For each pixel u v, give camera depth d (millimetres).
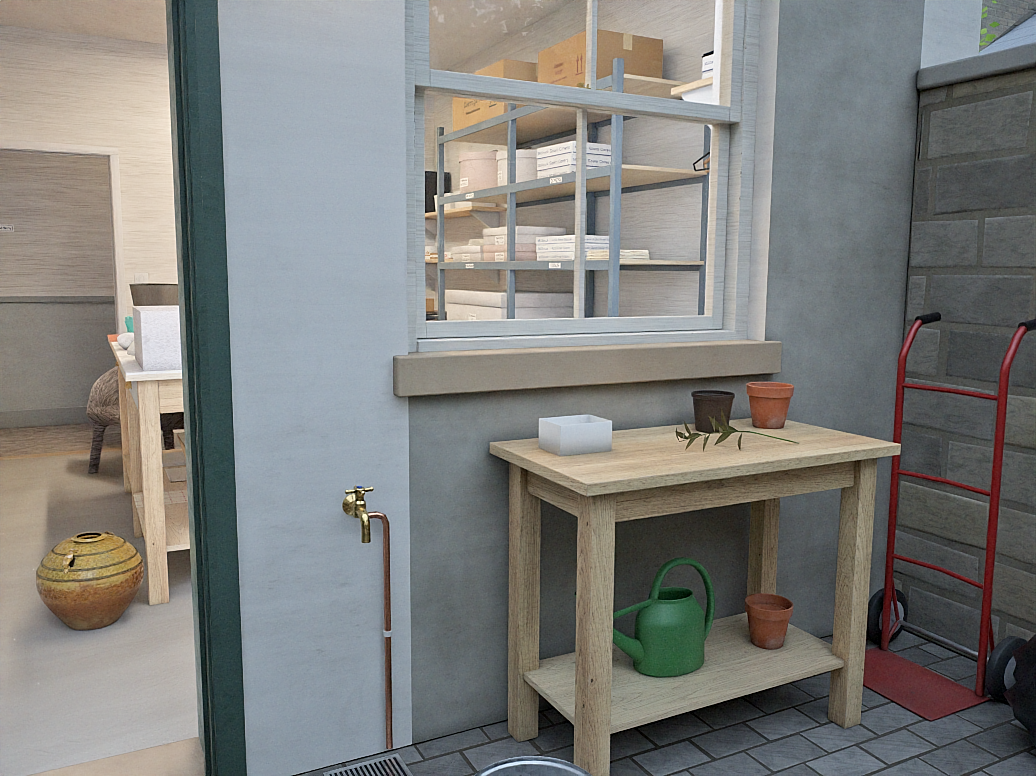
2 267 6682
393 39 2064
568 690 2214
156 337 3143
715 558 2747
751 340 2745
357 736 2242
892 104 2870
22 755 2248
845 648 2395
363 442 2152
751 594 2726
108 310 7065
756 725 2433
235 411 1998
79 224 6891
